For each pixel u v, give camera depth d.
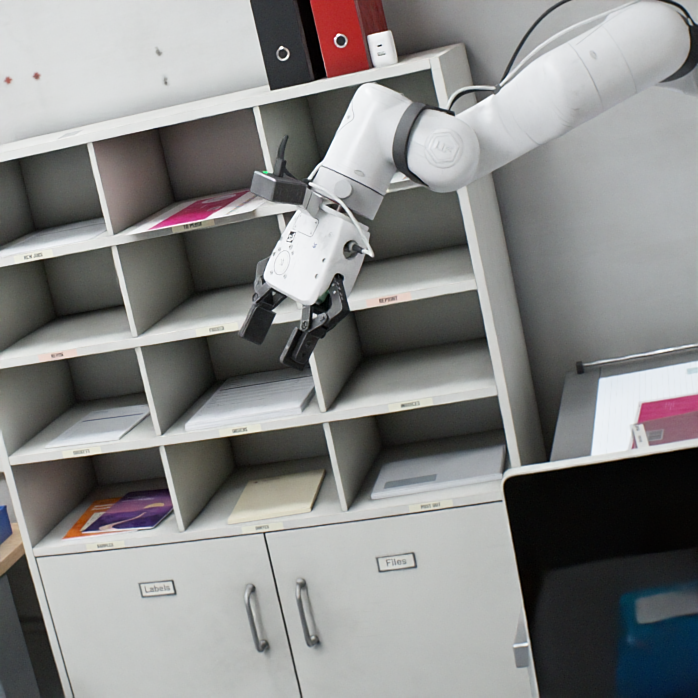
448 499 2.375
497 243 2.523
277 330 2.790
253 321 1.598
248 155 2.756
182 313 2.632
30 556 2.633
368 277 2.550
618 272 2.595
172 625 2.567
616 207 2.579
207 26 2.764
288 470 2.753
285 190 1.505
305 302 1.528
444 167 1.502
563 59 1.509
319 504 2.510
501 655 2.387
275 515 2.497
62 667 2.650
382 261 2.676
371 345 2.737
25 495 2.648
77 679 2.646
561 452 2.152
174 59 2.794
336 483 2.436
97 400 2.912
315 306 1.533
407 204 2.677
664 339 2.585
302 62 2.402
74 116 2.873
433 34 2.636
